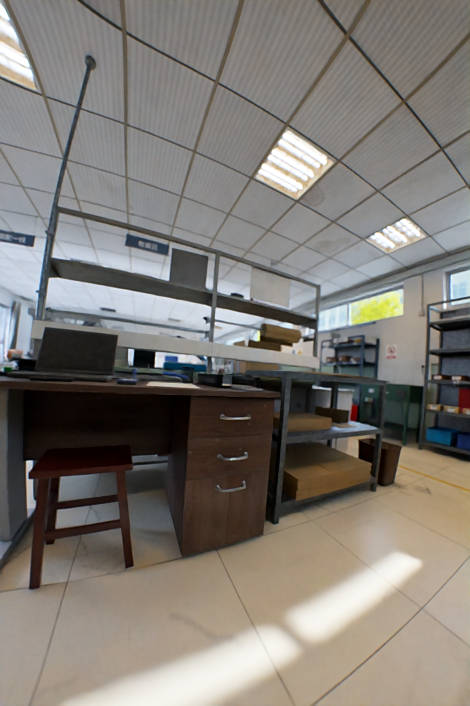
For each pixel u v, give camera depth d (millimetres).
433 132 1332
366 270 3568
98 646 511
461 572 793
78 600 632
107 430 1055
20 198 2263
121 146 1707
